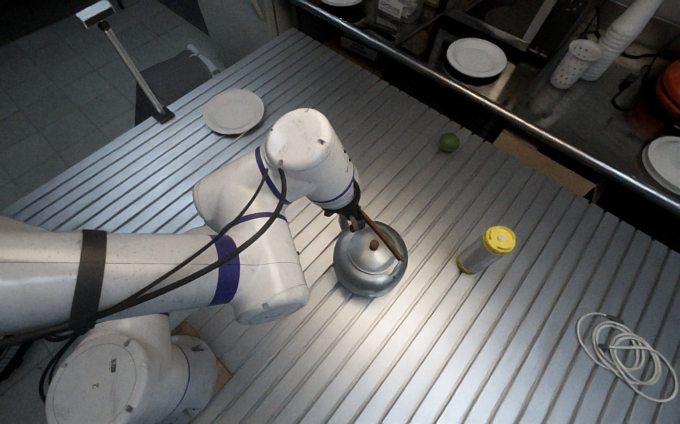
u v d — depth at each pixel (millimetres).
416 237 924
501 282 861
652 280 864
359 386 743
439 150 1092
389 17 1358
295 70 1269
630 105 1111
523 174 1030
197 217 954
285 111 1162
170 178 1022
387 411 730
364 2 1412
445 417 714
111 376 493
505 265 884
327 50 1336
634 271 876
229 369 760
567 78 1171
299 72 1263
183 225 947
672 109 1052
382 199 985
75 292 252
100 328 532
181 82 1937
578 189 1111
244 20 1809
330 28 2067
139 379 491
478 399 731
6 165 2081
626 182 975
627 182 974
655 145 997
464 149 1079
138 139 1099
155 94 1879
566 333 799
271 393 736
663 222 1308
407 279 865
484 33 1306
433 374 755
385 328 804
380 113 1158
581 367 762
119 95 2390
